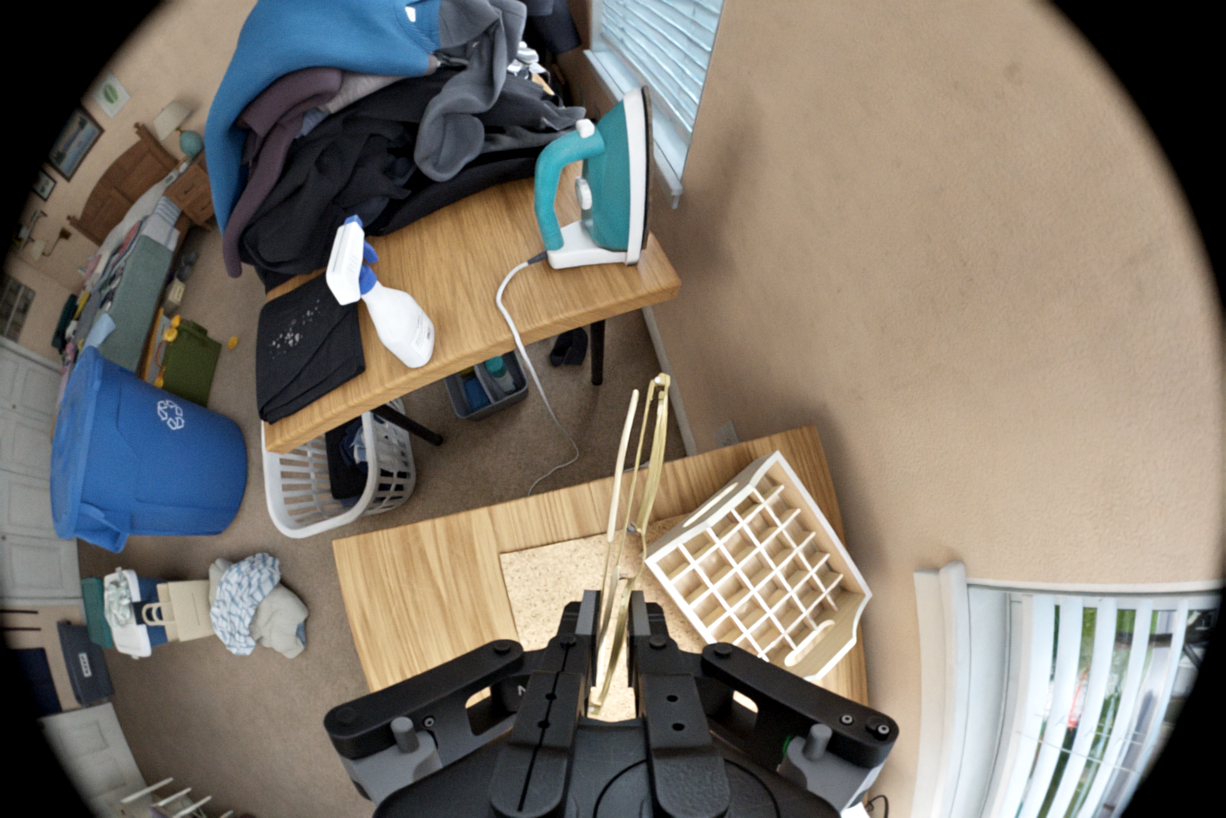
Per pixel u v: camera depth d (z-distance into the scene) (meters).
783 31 0.234
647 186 0.392
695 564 0.391
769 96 0.332
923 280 0.255
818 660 0.329
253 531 1.115
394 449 1.086
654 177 0.835
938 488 0.297
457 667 0.082
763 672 0.080
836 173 0.304
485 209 0.555
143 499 0.601
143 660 0.857
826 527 0.378
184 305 1.340
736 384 0.765
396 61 0.271
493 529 0.434
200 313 1.323
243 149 0.278
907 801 0.282
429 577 0.418
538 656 0.098
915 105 0.161
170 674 0.885
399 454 1.095
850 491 0.461
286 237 0.381
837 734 0.054
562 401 1.258
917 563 0.337
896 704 0.360
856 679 0.401
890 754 0.352
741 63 0.337
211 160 0.213
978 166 0.140
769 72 0.303
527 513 0.439
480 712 0.086
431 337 0.486
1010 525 0.203
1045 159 0.078
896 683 0.366
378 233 0.530
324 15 0.162
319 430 0.501
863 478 0.428
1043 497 0.165
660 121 0.757
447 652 0.400
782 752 0.064
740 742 0.075
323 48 0.187
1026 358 0.166
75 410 0.330
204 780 0.732
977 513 0.245
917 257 0.251
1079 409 0.123
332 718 0.052
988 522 0.231
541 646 0.404
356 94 0.287
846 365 0.415
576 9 0.799
